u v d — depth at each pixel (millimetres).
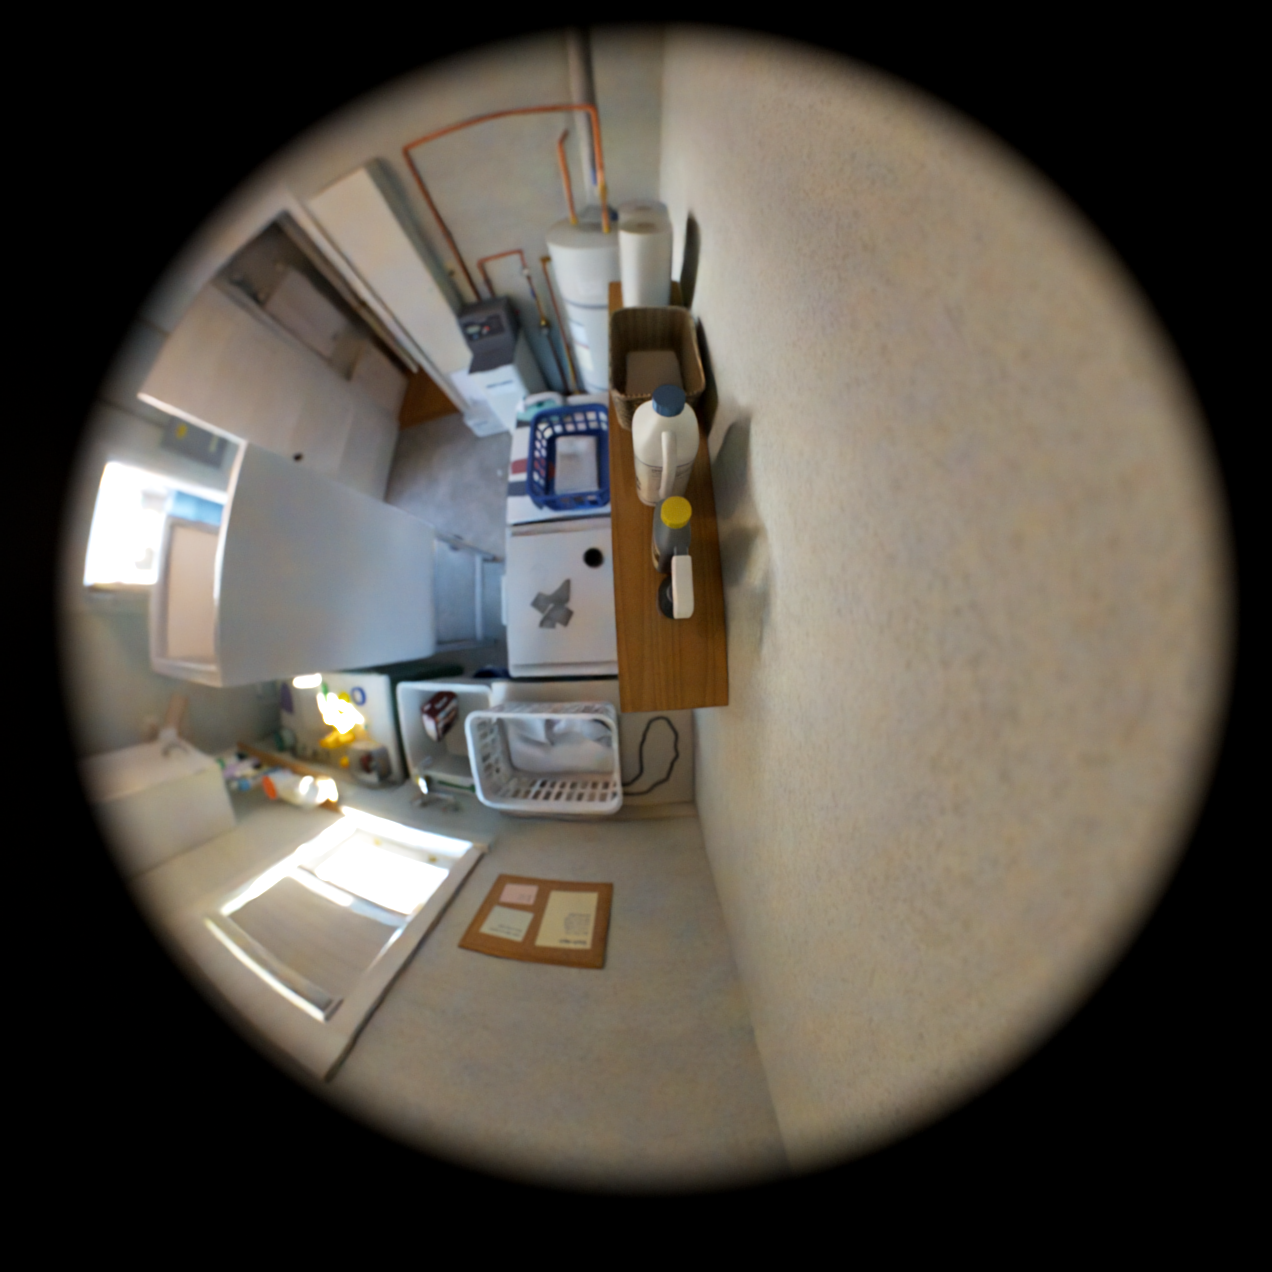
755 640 454
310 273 827
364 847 757
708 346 518
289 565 598
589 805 967
